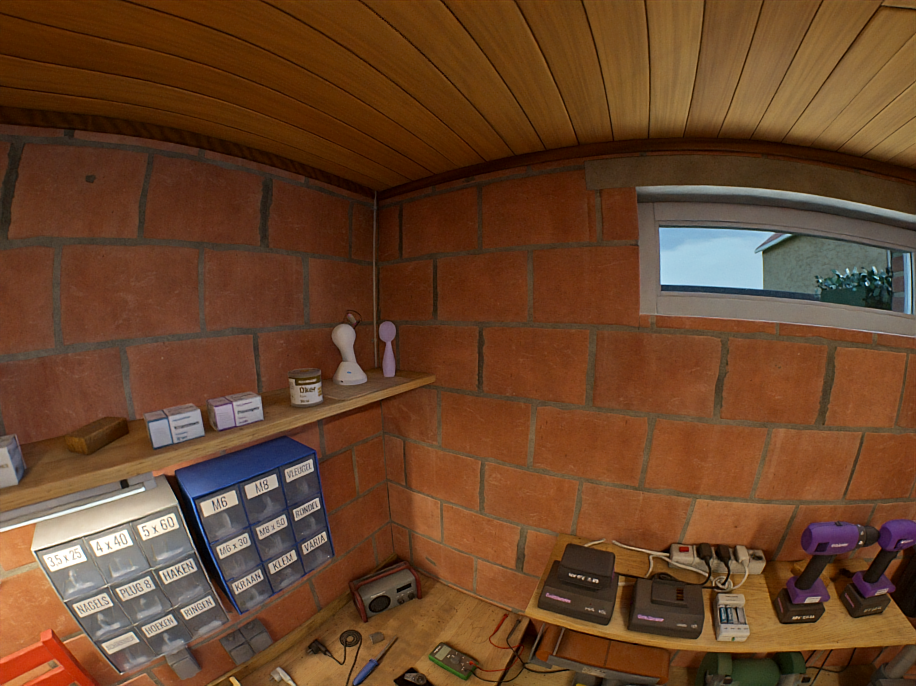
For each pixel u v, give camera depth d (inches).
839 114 7.62
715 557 20.15
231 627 21.39
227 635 20.21
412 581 37.08
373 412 41.46
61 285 11.18
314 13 9.88
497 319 32.33
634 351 25.57
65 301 11.62
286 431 29.86
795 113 10.49
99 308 14.16
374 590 34.33
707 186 20.07
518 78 16.62
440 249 34.95
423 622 33.59
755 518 19.56
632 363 25.77
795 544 16.53
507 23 11.63
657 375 24.65
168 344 19.44
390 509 44.89
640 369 25.42
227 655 19.82
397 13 10.86
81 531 9.14
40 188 7.99
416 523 42.31
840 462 14.36
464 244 33.30
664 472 24.72
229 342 24.29
